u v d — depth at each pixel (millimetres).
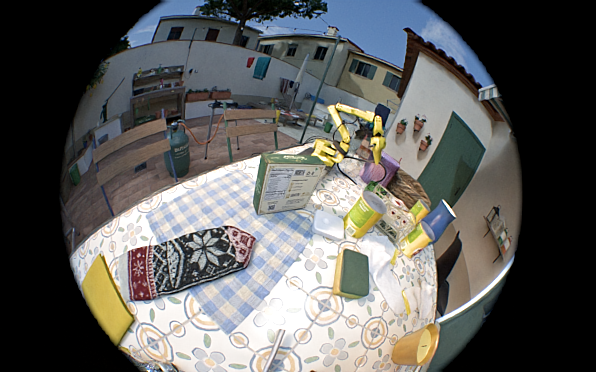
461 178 1254
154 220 207
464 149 1057
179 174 1237
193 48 1552
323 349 133
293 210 355
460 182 1287
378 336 148
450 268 399
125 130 1338
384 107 2531
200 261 187
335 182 526
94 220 387
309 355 122
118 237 133
